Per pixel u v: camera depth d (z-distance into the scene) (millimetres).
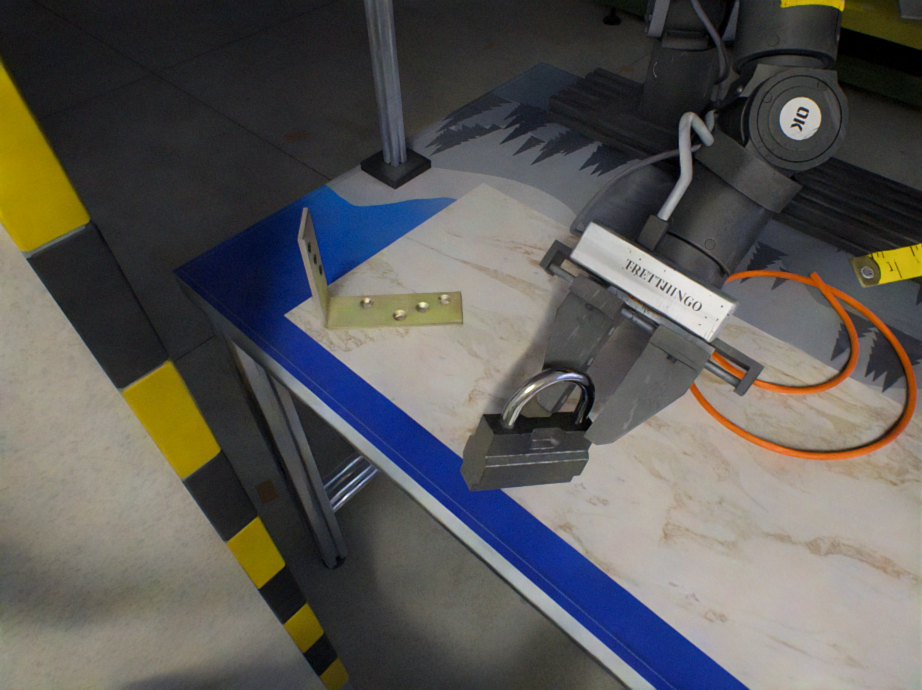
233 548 571
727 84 2349
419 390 549
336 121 2202
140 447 433
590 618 427
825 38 369
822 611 428
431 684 1058
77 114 2244
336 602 1146
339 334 592
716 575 444
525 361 570
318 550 1147
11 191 291
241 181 1978
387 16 628
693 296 337
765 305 613
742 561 450
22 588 419
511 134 812
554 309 611
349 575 1177
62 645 474
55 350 351
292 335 593
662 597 434
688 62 690
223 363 1507
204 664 644
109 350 372
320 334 592
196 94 2329
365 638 1106
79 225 322
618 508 477
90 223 329
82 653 496
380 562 1193
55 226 313
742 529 466
